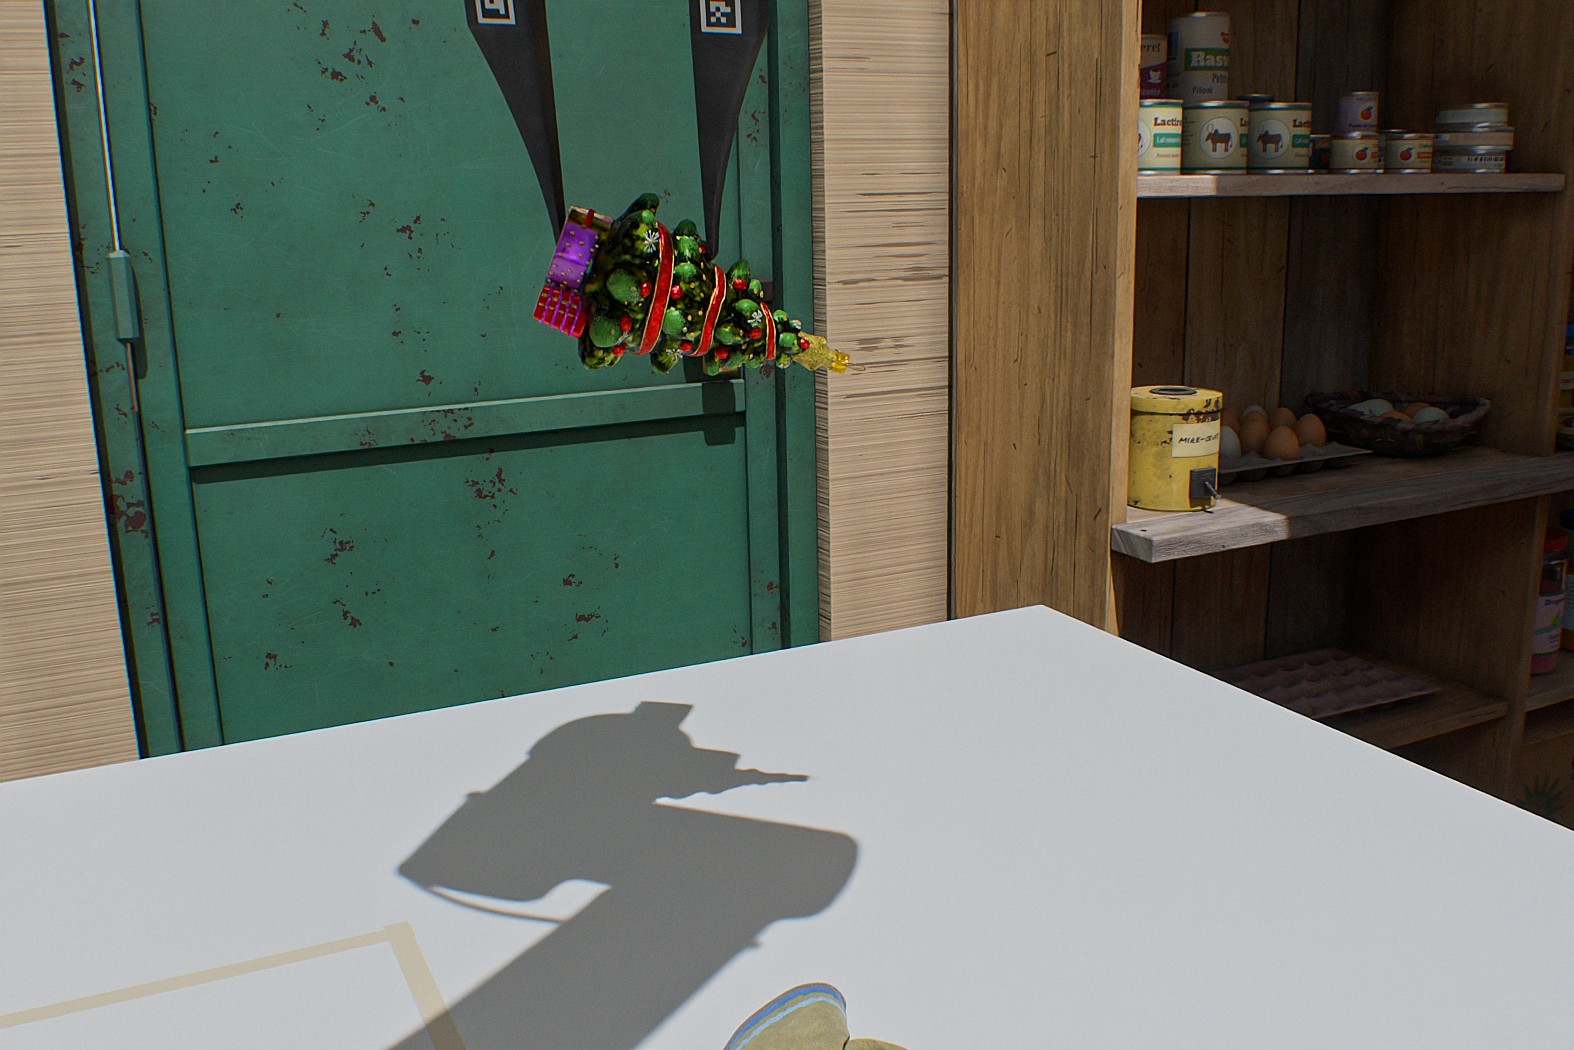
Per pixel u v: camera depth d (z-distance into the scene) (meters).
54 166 1.289
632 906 0.777
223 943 0.743
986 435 1.699
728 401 1.702
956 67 1.659
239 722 1.530
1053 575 1.615
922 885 0.793
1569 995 0.664
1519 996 0.665
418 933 0.752
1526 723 2.065
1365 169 1.620
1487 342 1.875
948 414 1.787
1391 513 1.608
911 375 1.751
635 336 0.683
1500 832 0.834
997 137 1.602
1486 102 1.826
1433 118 1.903
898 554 1.797
